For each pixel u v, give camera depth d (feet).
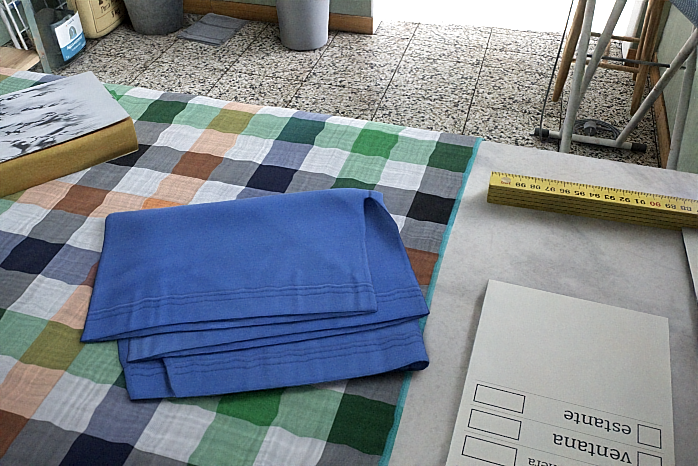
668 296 1.344
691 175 1.658
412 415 1.136
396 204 1.565
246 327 1.253
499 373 1.178
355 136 1.752
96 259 1.424
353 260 1.379
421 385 1.183
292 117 1.823
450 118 7.315
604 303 1.331
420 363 1.206
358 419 1.126
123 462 1.065
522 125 7.207
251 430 1.110
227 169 1.672
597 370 1.181
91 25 8.697
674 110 6.625
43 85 1.816
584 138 6.870
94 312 1.300
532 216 1.537
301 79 7.987
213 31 8.974
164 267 1.365
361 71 8.138
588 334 1.244
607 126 7.157
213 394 1.148
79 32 8.378
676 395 1.163
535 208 1.552
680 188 1.617
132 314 1.278
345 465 1.062
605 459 1.049
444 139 1.740
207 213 1.469
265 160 1.699
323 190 1.536
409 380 1.187
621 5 4.174
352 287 1.322
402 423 1.125
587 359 1.200
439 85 7.873
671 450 1.060
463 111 7.426
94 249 1.448
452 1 9.790
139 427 1.114
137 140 1.769
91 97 1.757
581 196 1.505
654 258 1.429
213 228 1.451
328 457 1.073
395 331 1.251
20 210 1.548
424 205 1.562
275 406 1.146
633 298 1.341
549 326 1.259
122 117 1.658
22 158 1.557
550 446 1.068
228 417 1.129
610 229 1.502
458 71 8.138
